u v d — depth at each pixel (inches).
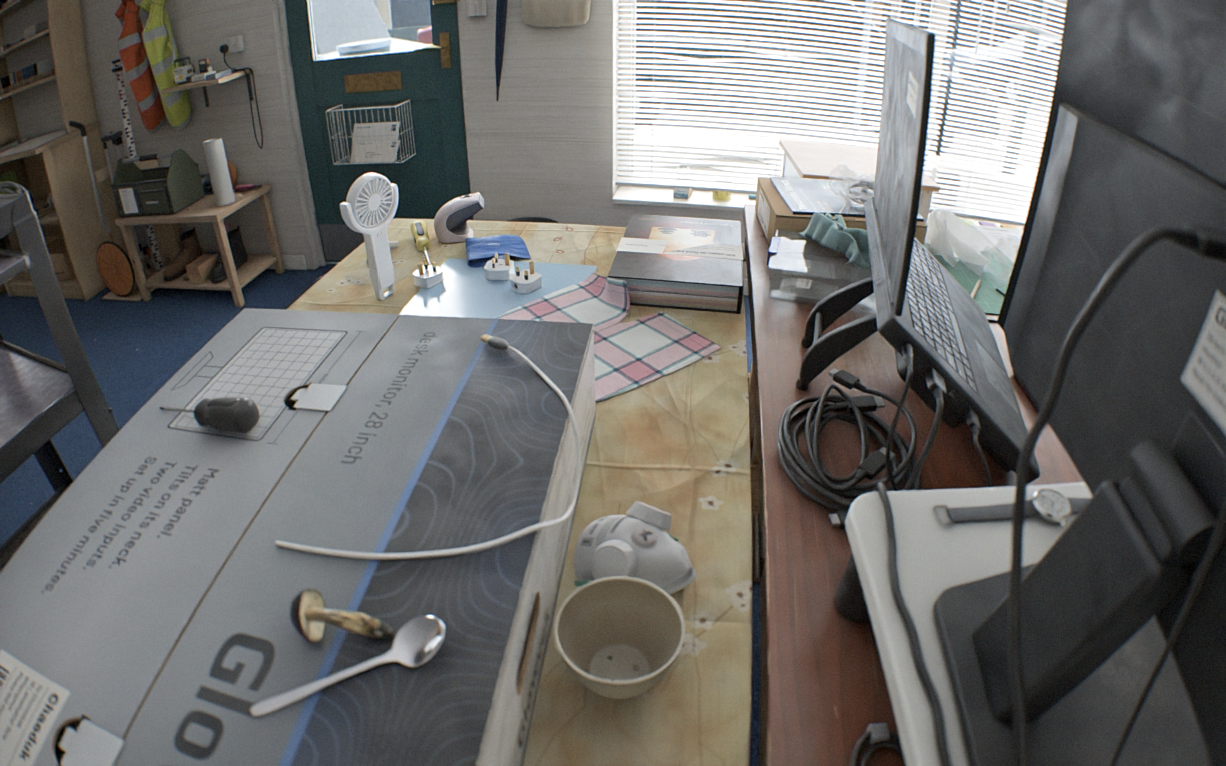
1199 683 8.35
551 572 20.88
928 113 19.18
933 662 14.55
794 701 18.33
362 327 28.30
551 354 26.41
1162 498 9.73
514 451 21.29
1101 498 11.39
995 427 24.30
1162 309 11.45
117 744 10.89
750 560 23.79
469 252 46.83
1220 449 9.12
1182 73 10.75
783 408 31.52
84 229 105.39
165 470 19.66
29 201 30.83
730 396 32.79
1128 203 12.66
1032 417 30.53
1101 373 13.94
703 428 30.72
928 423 30.34
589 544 22.93
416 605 15.89
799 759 16.59
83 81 96.50
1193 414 10.10
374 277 40.93
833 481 25.86
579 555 23.04
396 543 17.70
